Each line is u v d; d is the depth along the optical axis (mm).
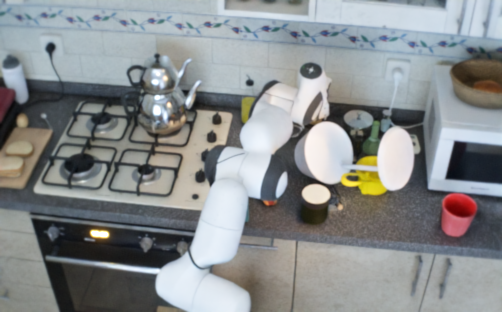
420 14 1901
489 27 1896
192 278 1710
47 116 2544
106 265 2253
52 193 2224
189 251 1712
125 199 2207
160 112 2336
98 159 2347
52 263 2381
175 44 2462
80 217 2205
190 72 2534
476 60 2224
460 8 1871
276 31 2375
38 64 2595
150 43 2472
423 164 2360
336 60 2421
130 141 2405
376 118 2542
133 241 2244
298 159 2232
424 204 2213
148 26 2426
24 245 2404
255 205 2203
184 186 2255
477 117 2117
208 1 2331
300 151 2208
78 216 2203
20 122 2457
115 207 2189
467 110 2144
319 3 1922
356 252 2203
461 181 2207
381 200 2226
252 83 2411
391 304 2353
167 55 2497
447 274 2154
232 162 1738
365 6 1909
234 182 1690
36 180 2279
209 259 1685
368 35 2338
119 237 2240
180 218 2156
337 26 2331
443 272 2214
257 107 1907
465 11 1875
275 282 2352
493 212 2188
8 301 2653
